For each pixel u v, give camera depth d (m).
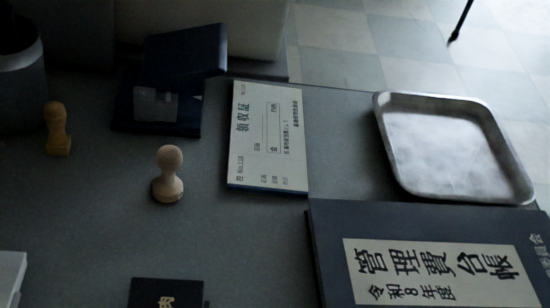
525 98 2.112
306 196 0.600
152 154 0.608
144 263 0.512
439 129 0.728
